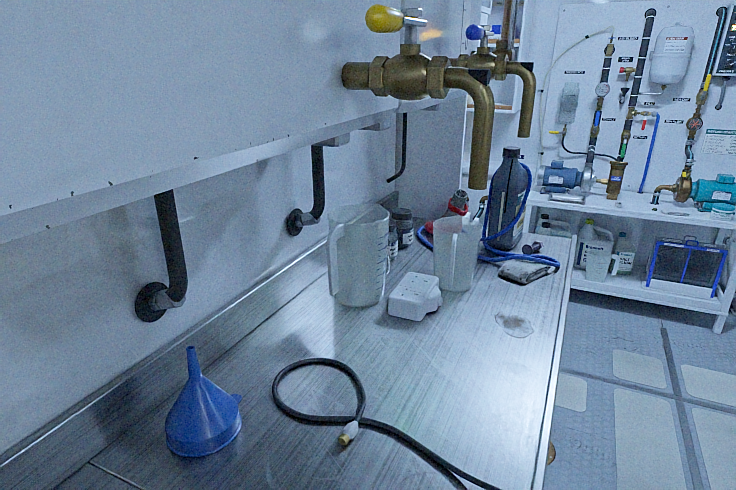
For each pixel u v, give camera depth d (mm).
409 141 1281
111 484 504
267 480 508
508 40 640
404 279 876
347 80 344
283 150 304
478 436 565
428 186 1304
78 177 176
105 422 544
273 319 814
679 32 2167
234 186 705
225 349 723
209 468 523
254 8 248
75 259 495
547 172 2540
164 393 621
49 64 160
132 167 196
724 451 1621
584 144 2642
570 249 1067
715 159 2406
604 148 2606
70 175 173
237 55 242
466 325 794
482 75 306
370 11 265
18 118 154
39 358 477
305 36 294
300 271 892
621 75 2452
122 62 184
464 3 601
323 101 327
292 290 877
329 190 978
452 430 574
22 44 152
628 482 1506
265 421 589
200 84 223
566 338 2265
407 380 662
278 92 279
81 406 516
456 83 314
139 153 198
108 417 546
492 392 638
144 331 594
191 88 218
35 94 158
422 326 792
